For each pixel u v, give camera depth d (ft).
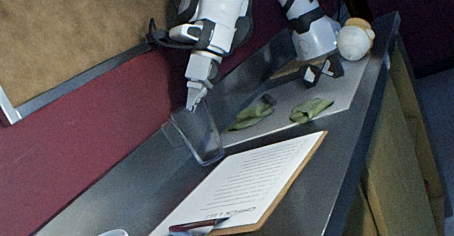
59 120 2.806
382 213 2.638
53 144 2.743
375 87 2.840
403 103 5.522
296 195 2.030
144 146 3.228
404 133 3.780
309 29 4.481
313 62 4.399
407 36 11.239
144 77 3.495
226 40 3.034
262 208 2.062
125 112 3.264
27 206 2.540
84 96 2.994
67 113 2.863
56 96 2.717
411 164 3.766
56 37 2.828
